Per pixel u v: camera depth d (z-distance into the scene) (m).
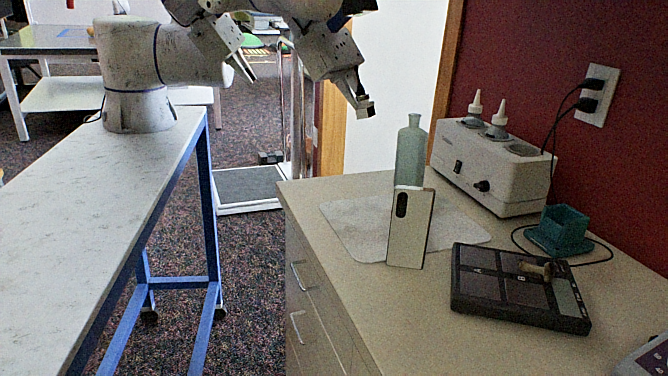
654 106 0.797
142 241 0.818
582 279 0.793
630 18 0.820
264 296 2.003
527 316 0.664
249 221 2.580
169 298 1.957
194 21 0.954
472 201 1.045
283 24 10.762
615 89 0.862
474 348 0.631
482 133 1.046
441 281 0.765
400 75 2.675
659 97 0.788
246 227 2.519
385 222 0.928
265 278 2.119
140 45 1.133
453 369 0.595
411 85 2.731
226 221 2.566
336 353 0.853
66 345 0.547
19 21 9.014
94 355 1.658
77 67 5.808
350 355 0.775
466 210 1.003
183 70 1.160
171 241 2.353
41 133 3.640
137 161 1.050
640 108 0.821
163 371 1.610
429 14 2.570
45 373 0.509
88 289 0.640
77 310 0.601
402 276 0.771
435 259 0.823
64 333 0.564
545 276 0.714
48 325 0.574
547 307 0.671
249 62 6.748
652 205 0.821
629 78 0.834
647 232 0.836
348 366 0.793
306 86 5.593
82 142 1.136
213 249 1.687
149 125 1.213
